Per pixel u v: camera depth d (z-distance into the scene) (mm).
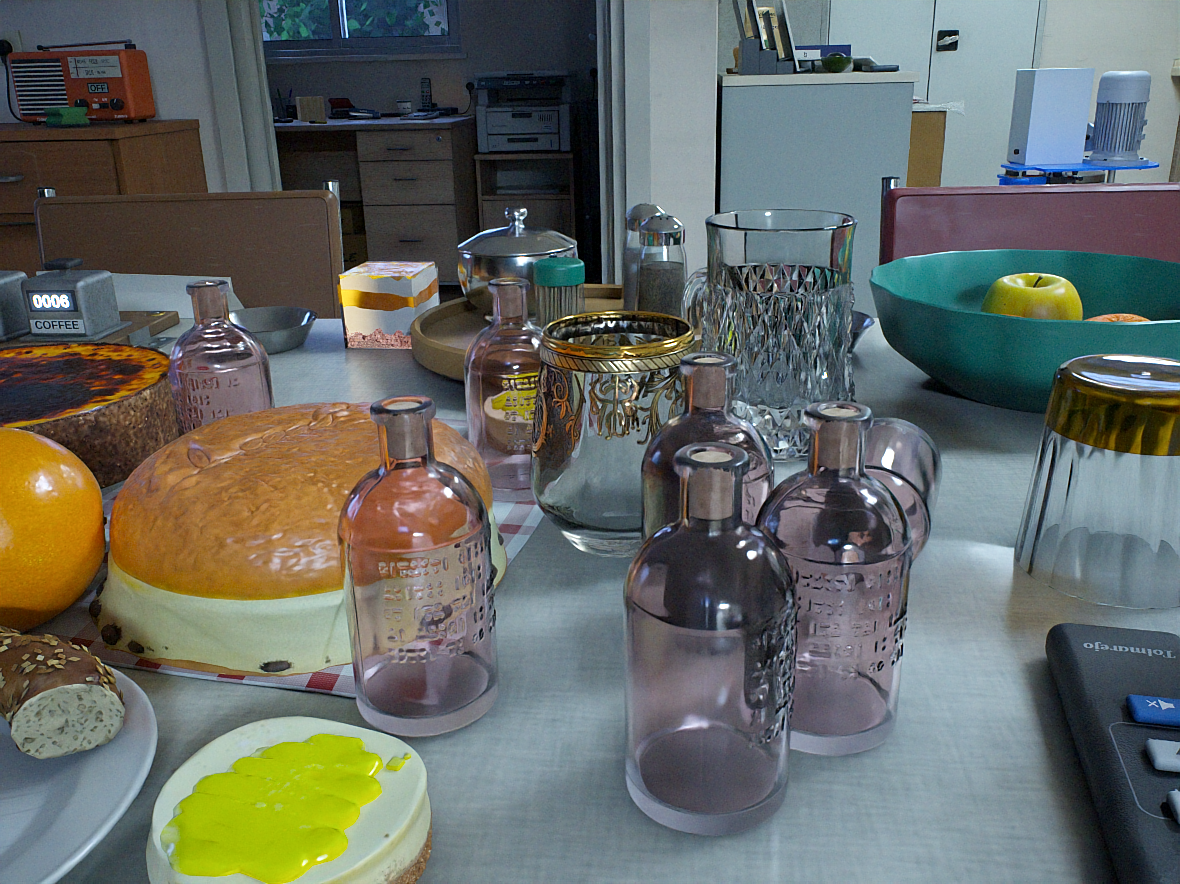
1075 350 594
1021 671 383
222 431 460
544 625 423
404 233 4586
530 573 467
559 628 420
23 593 397
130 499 418
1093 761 313
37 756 322
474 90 5046
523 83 4567
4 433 412
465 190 4710
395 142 4452
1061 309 709
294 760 307
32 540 394
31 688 321
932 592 441
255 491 400
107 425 571
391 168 4492
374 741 318
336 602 392
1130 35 4699
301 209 1319
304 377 774
